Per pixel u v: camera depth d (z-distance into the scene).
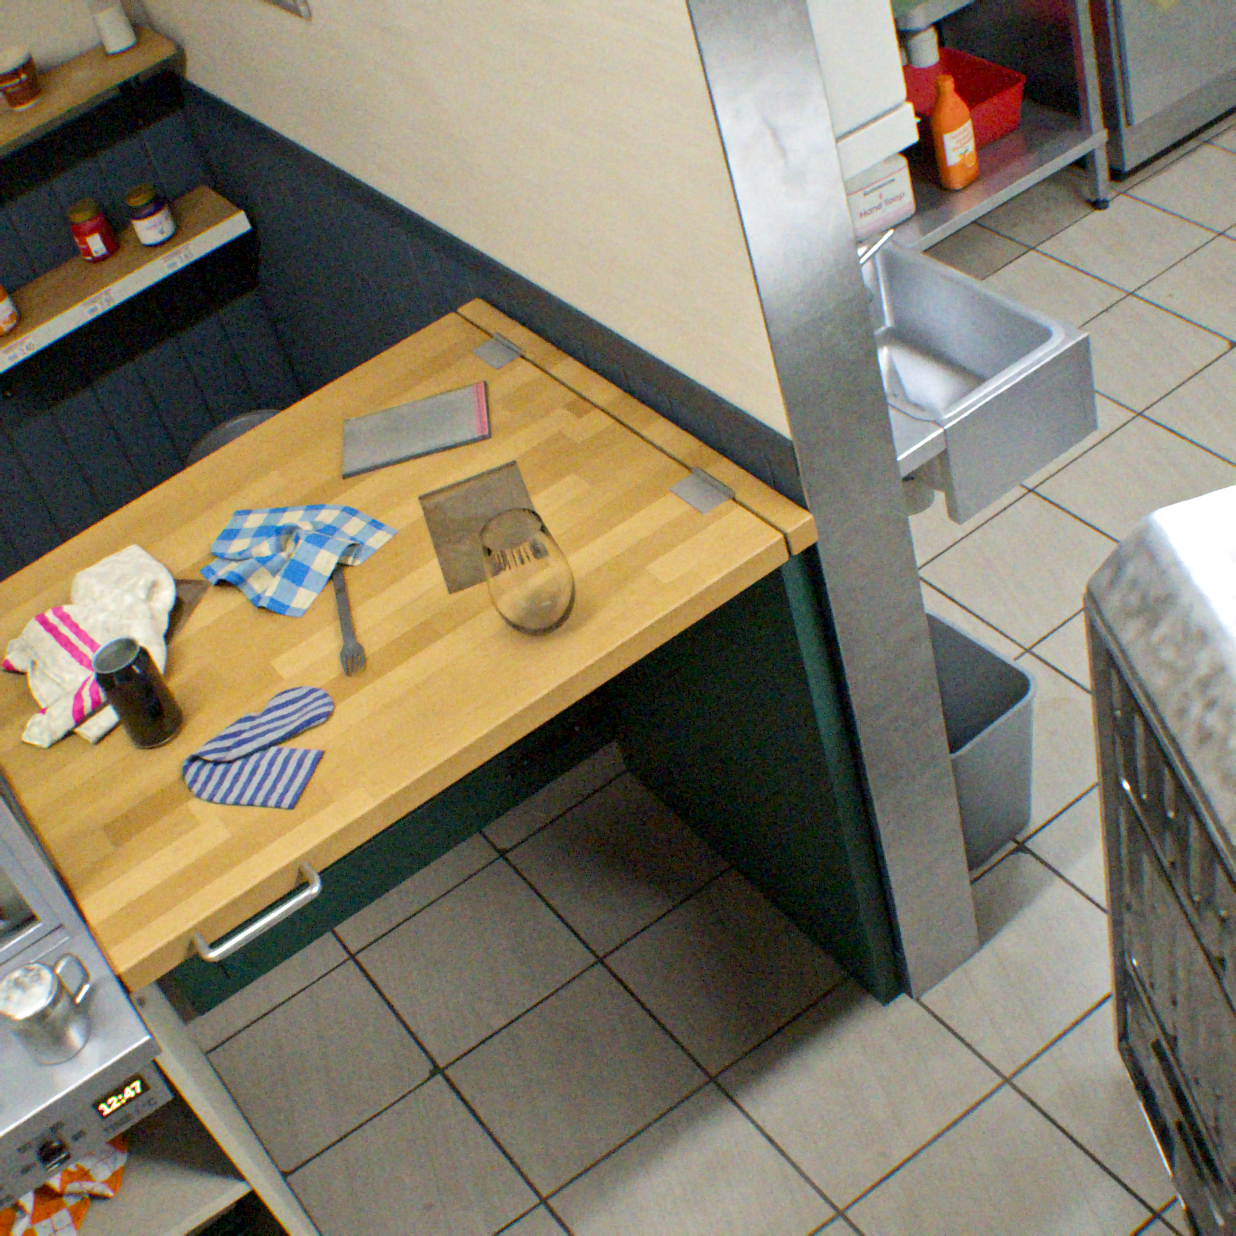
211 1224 2.315
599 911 2.823
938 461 2.132
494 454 2.177
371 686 1.921
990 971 2.545
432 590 2.014
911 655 2.161
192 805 1.856
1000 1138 2.341
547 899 2.869
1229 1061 1.734
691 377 2.027
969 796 2.559
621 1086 2.569
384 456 2.227
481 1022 2.720
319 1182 2.573
